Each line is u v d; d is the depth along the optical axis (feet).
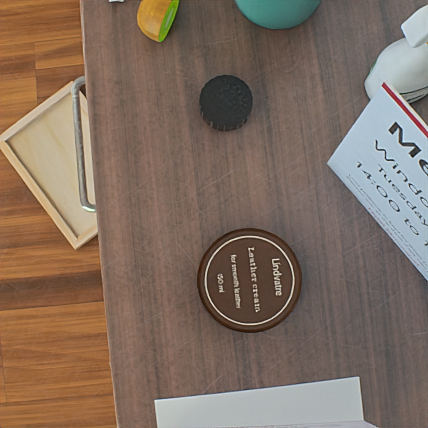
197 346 2.902
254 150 3.018
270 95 3.053
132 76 3.063
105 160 3.010
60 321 5.832
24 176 5.936
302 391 2.874
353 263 2.952
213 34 3.091
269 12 2.926
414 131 2.105
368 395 2.874
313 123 3.036
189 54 3.078
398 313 2.922
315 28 3.097
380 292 2.935
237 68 3.069
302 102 3.049
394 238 2.936
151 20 2.930
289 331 2.911
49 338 5.811
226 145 3.021
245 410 2.862
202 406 2.864
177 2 3.031
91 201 5.964
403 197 2.542
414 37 2.415
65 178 5.991
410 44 2.444
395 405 2.868
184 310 2.923
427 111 3.046
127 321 2.915
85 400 5.740
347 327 2.914
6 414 5.719
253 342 2.905
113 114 3.039
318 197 2.991
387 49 2.775
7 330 5.819
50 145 6.031
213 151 3.017
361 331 2.912
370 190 2.787
